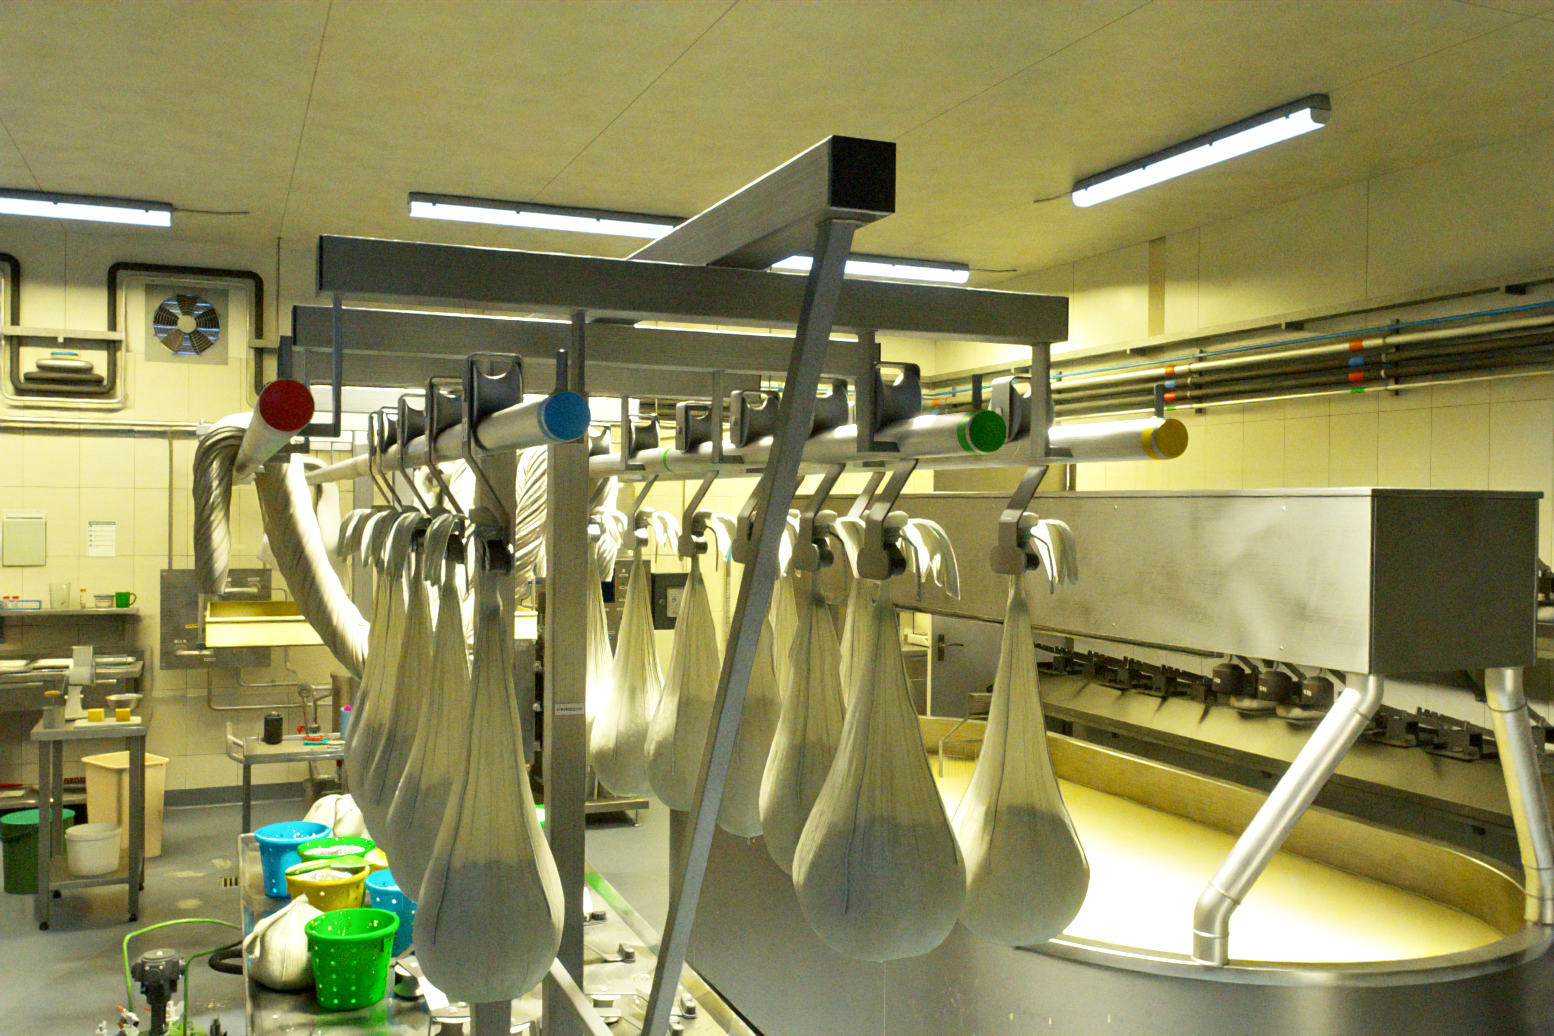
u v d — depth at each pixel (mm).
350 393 2714
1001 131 5456
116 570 7845
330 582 2533
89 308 7772
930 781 1424
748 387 2276
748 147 5743
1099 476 8037
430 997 2705
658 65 4687
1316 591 2962
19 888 6224
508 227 7461
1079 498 3782
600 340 1717
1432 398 5830
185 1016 3576
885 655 1435
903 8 4126
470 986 1357
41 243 7674
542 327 1688
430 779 1624
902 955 1397
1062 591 3855
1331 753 2853
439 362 2080
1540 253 5356
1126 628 3582
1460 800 5017
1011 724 1569
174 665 7802
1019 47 4462
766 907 4303
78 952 5440
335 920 2819
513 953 1354
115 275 7763
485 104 5168
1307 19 4178
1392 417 6028
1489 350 5505
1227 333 6918
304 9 4192
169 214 6926
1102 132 5453
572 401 1106
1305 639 2991
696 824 1376
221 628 4046
